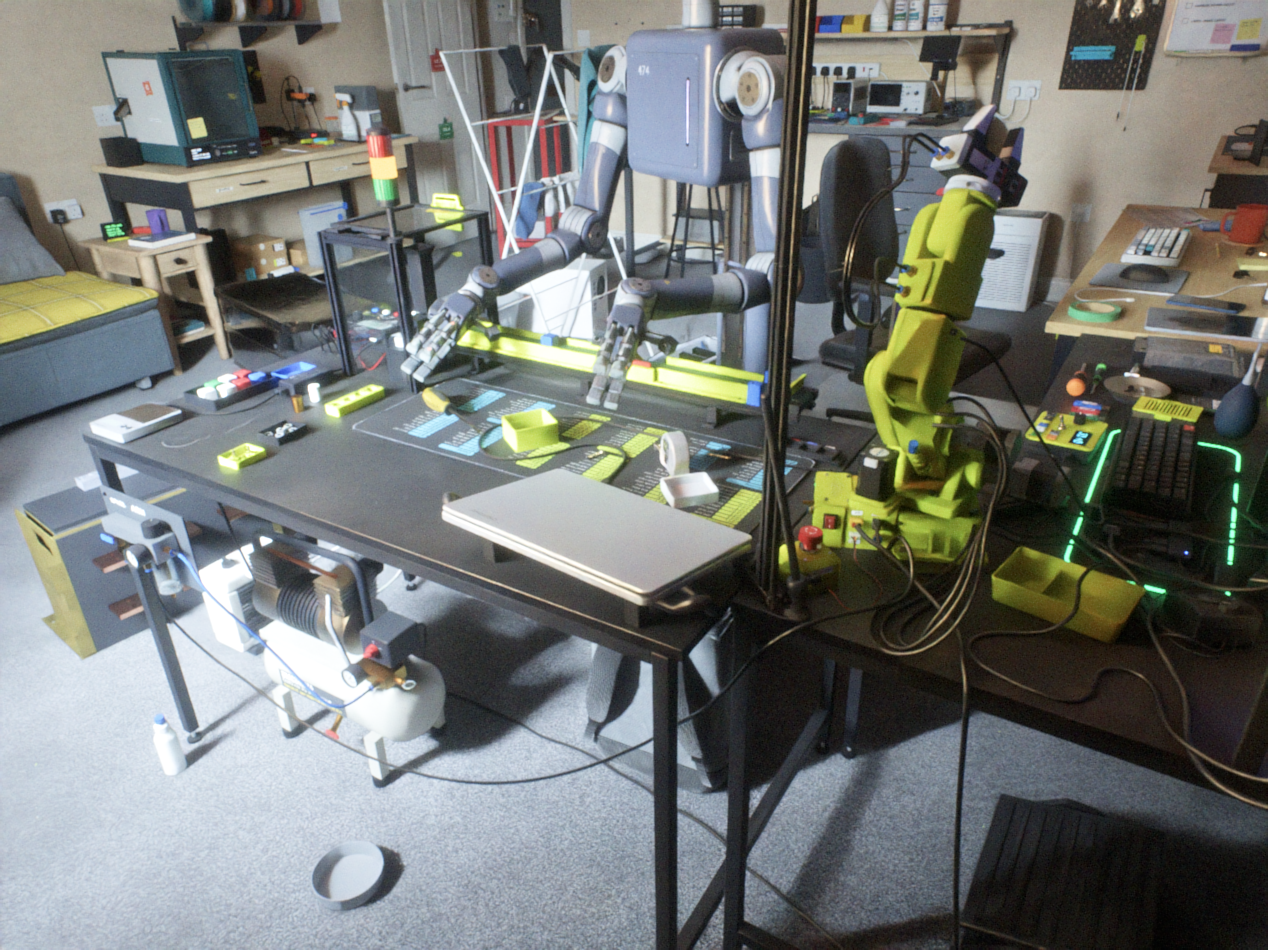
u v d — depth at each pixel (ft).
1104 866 5.108
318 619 5.975
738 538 3.902
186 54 13.255
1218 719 3.111
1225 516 4.265
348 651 5.940
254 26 15.491
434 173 19.395
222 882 5.534
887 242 10.096
